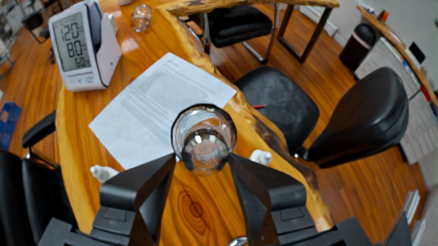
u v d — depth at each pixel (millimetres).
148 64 413
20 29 2320
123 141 315
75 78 319
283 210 68
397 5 859
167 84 385
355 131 304
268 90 797
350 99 483
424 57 774
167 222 256
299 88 824
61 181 467
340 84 1533
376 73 399
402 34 1001
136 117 341
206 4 617
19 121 1037
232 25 977
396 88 278
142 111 349
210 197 283
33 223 249
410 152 1035
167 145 319
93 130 318
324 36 1982
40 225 271
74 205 240
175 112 353
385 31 1022
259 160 226
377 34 1320
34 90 1239
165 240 240
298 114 748
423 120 818
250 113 377
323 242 51
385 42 1026
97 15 275
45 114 1119
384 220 869
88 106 345
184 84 388
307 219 62
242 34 1041
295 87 824
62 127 313
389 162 1142
